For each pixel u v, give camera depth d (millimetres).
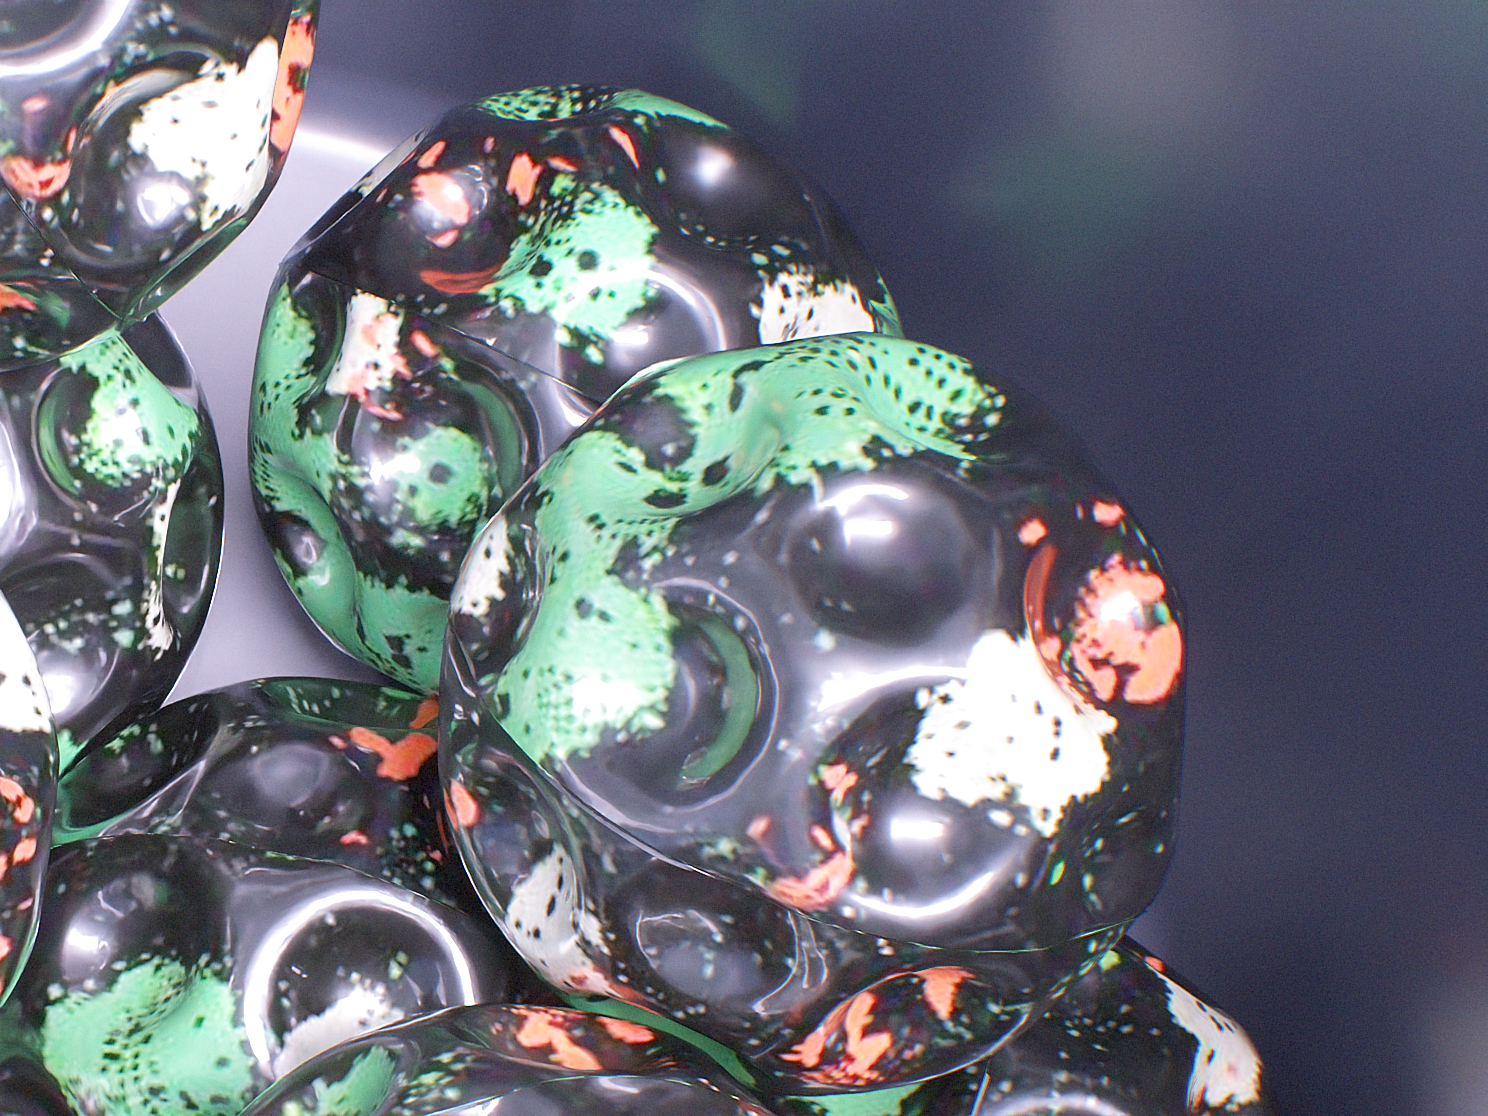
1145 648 338
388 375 386
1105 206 376
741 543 329
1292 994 399
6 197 338
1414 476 349
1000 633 326
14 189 338
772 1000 335
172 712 396
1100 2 352
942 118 389
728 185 394
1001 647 326
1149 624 338
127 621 387
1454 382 336
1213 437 383
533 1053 346
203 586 405
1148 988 373
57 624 388
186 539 404
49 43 334
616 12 411
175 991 375
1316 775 387
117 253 347
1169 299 377
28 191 338
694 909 335
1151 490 401
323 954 372
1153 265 375
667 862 331
